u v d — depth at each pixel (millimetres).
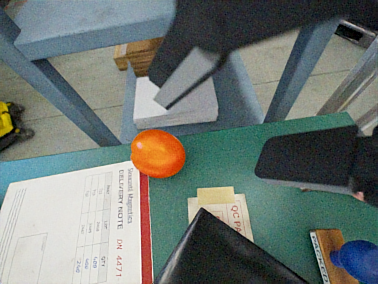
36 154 1235
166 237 211
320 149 66
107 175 257
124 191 243
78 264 206
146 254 203
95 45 251
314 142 69
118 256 205
